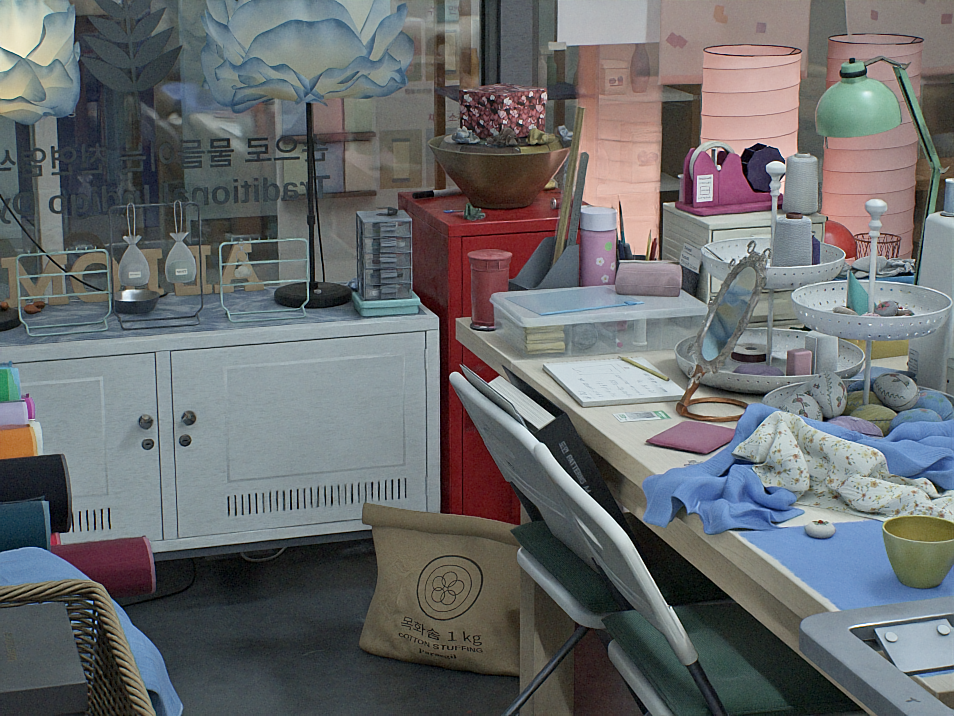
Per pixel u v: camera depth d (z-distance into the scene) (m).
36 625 1.948
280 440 4.328
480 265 3.792
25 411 2.645
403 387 4.384
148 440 4.239
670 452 3.089
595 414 3.283
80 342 4.164
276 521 4.373
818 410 3.126
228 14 4.425
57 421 4.170
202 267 4.556
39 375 4.137
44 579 2.142
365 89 4.351
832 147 4.737
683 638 2.748
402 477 4.437
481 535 4.146
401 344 4.359
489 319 3.820
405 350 4.366
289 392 4.307
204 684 4.058
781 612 2.674
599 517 2.722
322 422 4.347
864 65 3.619
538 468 3.122
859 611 2.104
